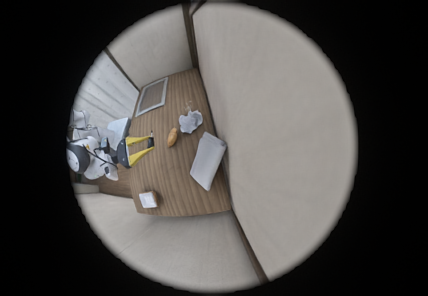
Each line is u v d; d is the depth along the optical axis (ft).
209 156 1.030
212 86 0.926
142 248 0.450
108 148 0.536
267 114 0.218
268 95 0.186
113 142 1.490
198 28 0.537
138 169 1.451
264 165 0.291
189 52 1.684
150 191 1.245
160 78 2.104
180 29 0.860
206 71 1.041
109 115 2.420
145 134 1.628
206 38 0.458
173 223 1.339
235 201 1.040
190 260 0.447
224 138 0.989
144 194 1.190
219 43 0.303
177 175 1.435
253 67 0.189
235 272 0.245
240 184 0.674
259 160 0.324
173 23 0.614
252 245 0.435
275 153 0.220
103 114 2.031
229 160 0.964
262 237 0.290
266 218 0.277
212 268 0.333
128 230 0.725
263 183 0.309
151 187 1.373
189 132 1.595
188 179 1.420
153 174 1.434
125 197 3.009
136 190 1.342
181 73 2.098
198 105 1.754
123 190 3.252
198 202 1.326
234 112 0.487
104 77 0.857
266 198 0.287
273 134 0.214
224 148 0.897
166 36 0.937
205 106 1.744
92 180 3.126
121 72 1.209
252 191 0.435
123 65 1.062
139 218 1.325
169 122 1.674
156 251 0.490
